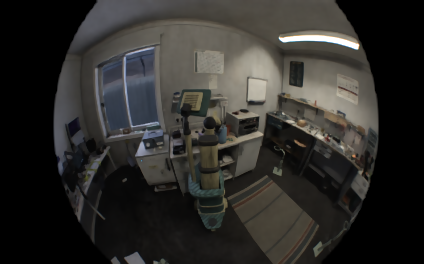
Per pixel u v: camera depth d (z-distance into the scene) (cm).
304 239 42.0
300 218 76.0
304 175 148.2
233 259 52.7
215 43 136.7
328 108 115.4
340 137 88.7
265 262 39.0
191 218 104.1
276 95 228.8
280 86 225.7
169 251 54.6
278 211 101.4
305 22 53.4
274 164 195.4
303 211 83.7
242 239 76.4
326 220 41.4
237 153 146.7
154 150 109.2
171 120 152.0
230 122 161.6
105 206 62.0
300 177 147.2
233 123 153.2
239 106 193.7
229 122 164.7
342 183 61.3
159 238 66.8
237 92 182.0
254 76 184.9
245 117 144.6
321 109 121.9
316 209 73.0
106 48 62.1
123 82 106.6
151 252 43.6
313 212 71.9
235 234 84.1
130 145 132.7
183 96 73.6
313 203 86.1
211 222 83.0
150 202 112.5
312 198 95.5
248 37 151.3
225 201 118.7
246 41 153.1
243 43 152.7
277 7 55.1
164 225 86.4
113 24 38.9
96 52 50.8
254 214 106.7
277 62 197.4
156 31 95.6
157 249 51.3
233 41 145.3
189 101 70.7
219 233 86.6
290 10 49.1
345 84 62.3
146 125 148.2
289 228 70.5
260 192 139.4
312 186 117.1
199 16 99.2
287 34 101.5
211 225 79.7
